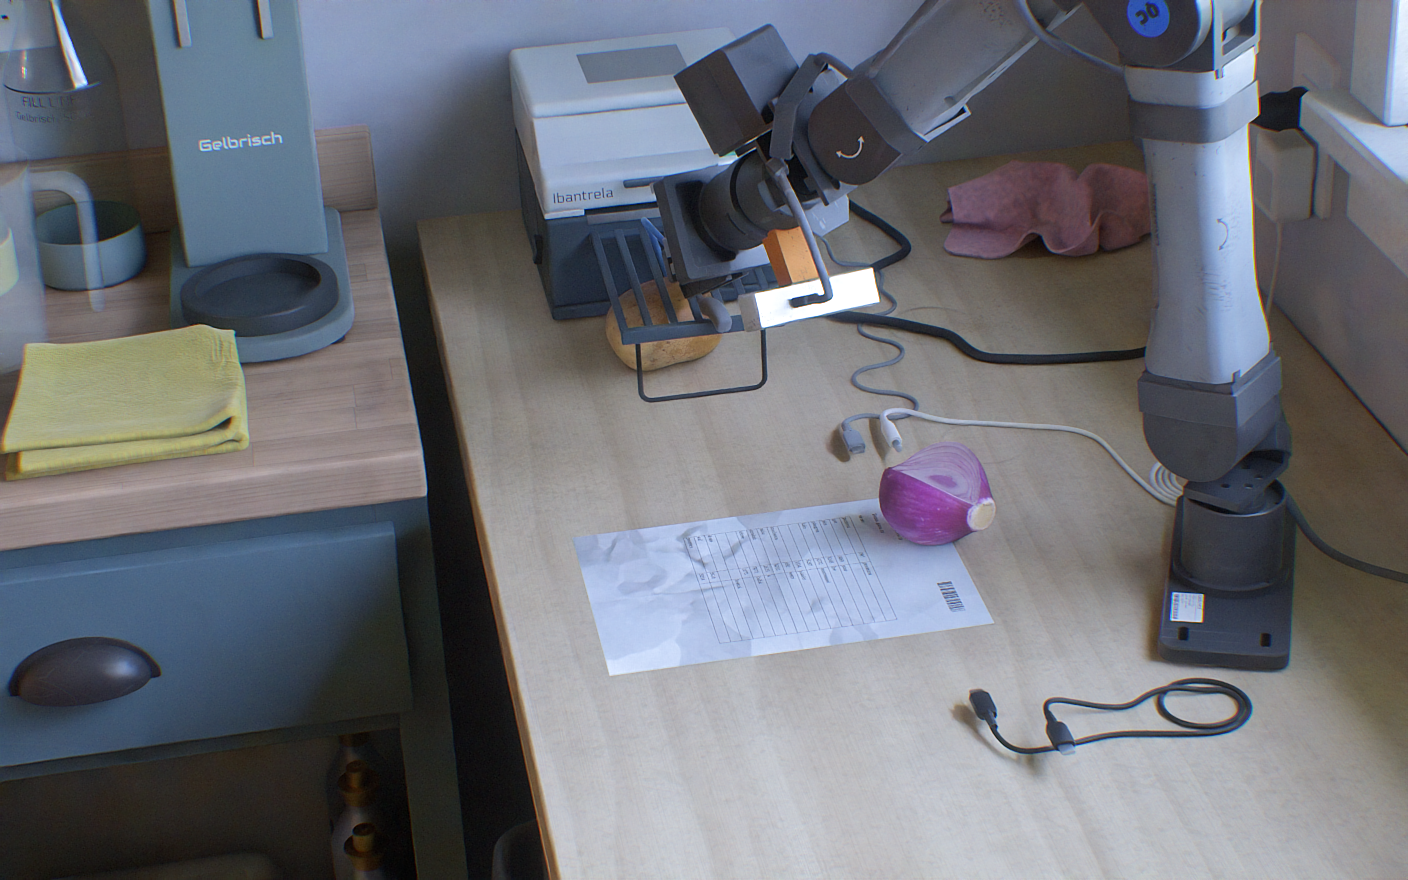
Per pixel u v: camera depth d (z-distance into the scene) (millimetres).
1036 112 2280
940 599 1662
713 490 1797
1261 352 1585
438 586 2395
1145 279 2056
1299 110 1869
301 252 2065
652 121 2023
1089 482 1783
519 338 2016
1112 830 1448
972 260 2102
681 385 1935
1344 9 1815
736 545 1732
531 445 1865
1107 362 1936
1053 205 2144
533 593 1692
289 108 2010
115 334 2008
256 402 1899
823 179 1690
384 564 1865
